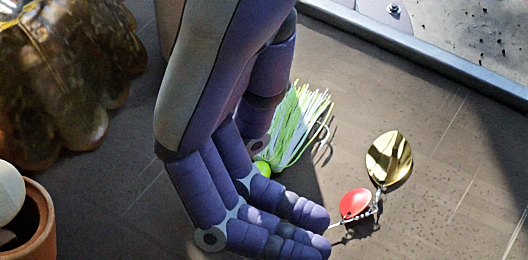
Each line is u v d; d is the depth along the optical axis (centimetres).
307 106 52.1
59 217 49.7
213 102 37.3
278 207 43.4
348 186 48.2
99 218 49.2
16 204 44.7
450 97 51.7
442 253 43.7
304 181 49.0
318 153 50.3
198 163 39.7
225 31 34.5
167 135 38.5
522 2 150.3
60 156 53.0
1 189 44.8
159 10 53.2
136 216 49.0
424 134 50.0
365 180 48.3
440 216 45.5
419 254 44.0
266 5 34.0
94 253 47.5
